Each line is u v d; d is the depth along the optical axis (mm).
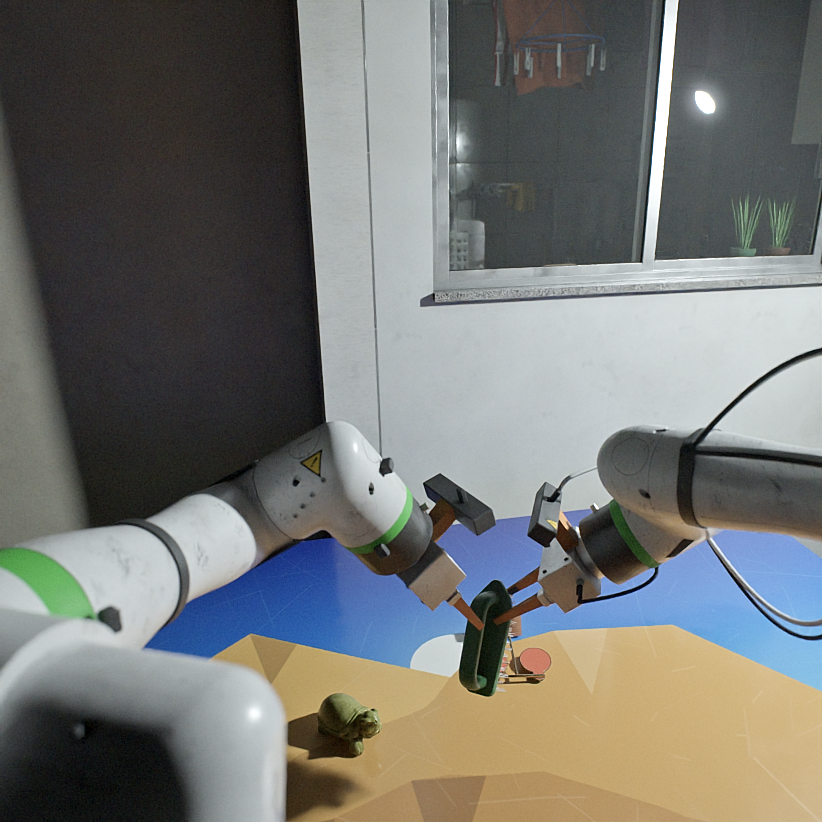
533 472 1810
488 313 1628
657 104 1557
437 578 797
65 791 266
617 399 1777
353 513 708
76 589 430
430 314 1602
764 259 1780
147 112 1689
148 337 1888
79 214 1744
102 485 2017
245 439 2048
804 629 1245
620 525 826
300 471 692
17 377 1860
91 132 1682
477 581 1426
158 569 522
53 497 2002
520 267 1643
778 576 1411
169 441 2007
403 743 1021
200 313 1891
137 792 262
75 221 1748
